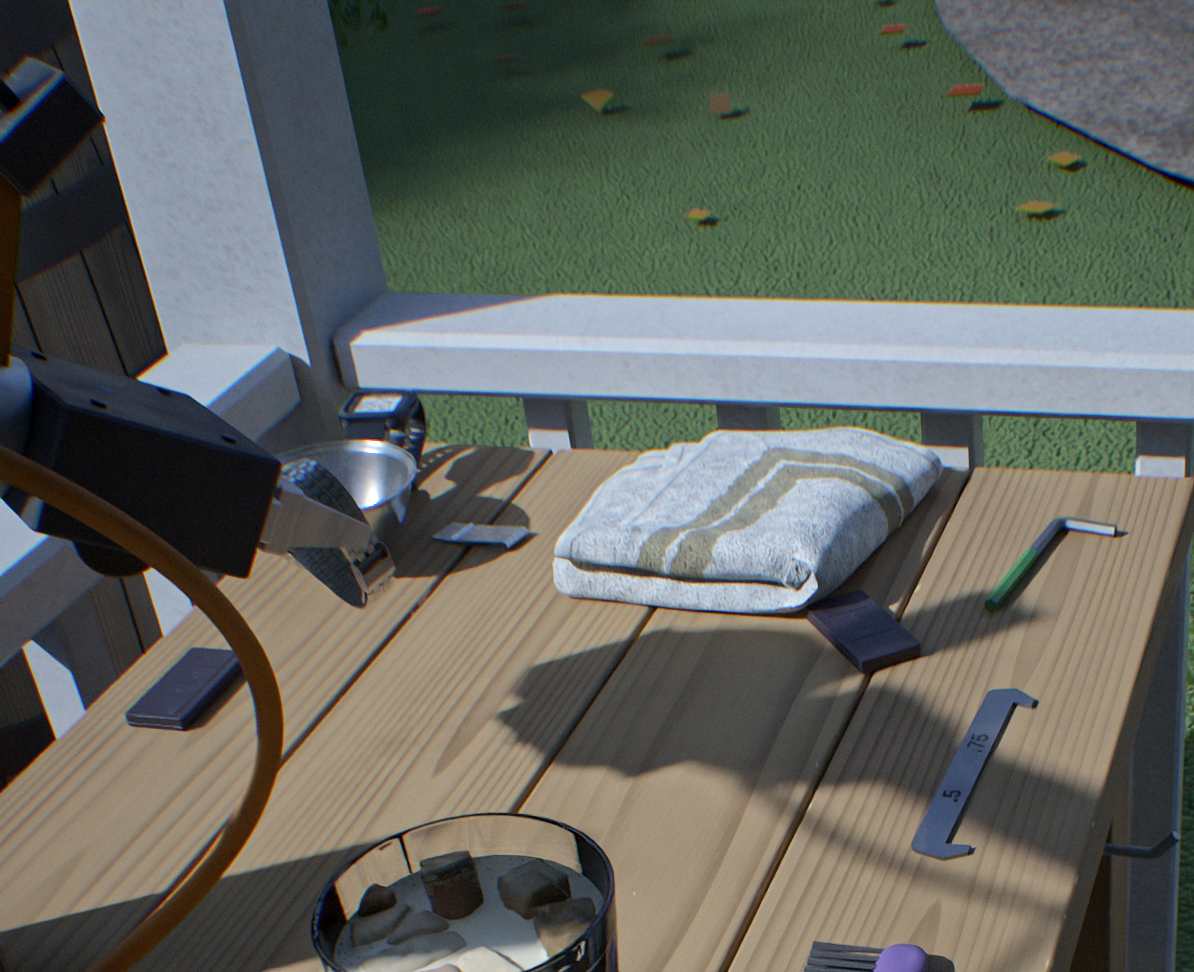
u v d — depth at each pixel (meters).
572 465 1.168
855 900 0.812
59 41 1.349
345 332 1.233
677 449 1.122
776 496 1.043
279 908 0.840
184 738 0.957
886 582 1.024
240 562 0.801
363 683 0.985
